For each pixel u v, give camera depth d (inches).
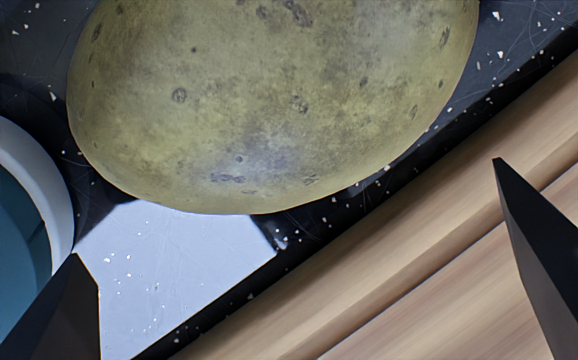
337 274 9.19
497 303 9.33
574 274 4.72
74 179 9.65
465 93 9.72
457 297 9.29
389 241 9.16
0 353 5.49
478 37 9.65
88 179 9.66
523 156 9.11
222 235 9.81
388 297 9.34
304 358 9.38
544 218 5.25
